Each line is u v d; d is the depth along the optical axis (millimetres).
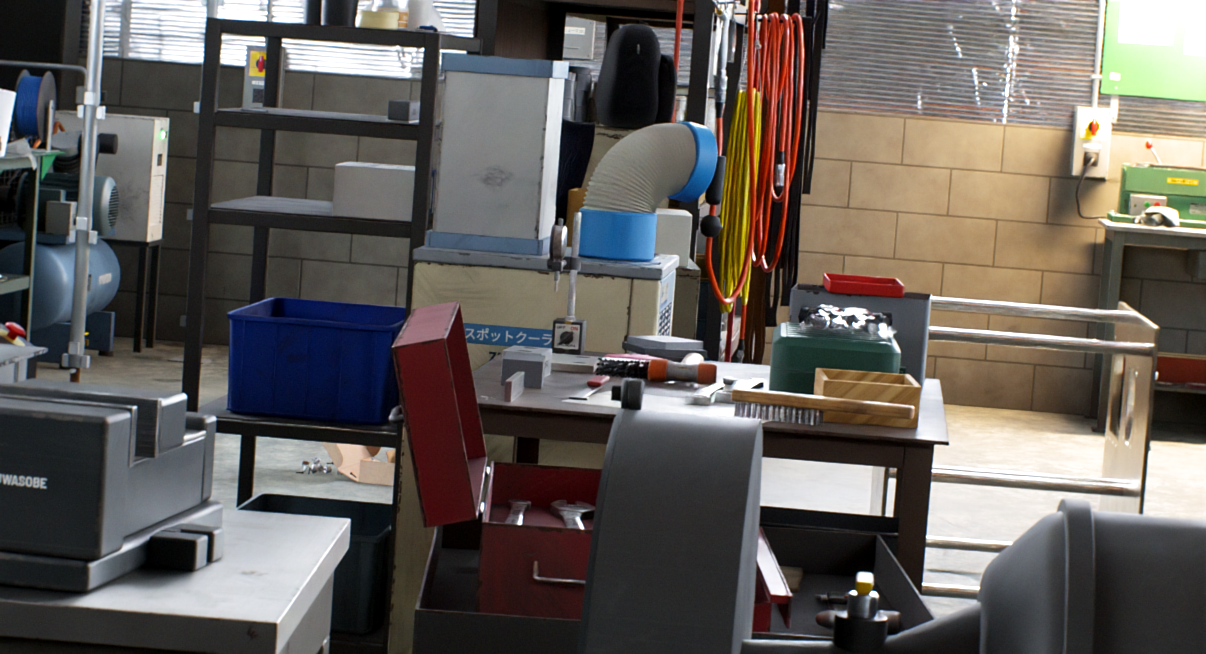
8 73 13527
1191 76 13274
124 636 2670
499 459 5833
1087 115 13242
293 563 2976
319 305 7082
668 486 1898
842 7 13390
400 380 3773
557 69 5924
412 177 6525
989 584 1956
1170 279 13362
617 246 5819
